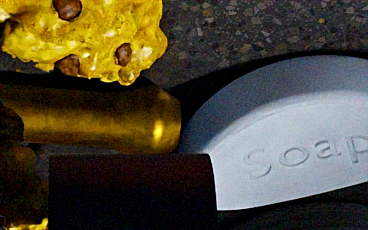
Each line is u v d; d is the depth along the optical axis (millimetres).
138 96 380
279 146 384
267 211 449
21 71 386
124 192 123
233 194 395
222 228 459
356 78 374
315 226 438
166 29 375
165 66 388
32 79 389
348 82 373
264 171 394
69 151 418
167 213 122
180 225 122
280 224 442
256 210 452
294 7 371
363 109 370
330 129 380
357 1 371
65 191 123
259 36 380
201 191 123
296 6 371
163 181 124
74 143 380
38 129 373
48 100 374
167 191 123
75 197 122
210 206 122
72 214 122
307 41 383
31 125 372
